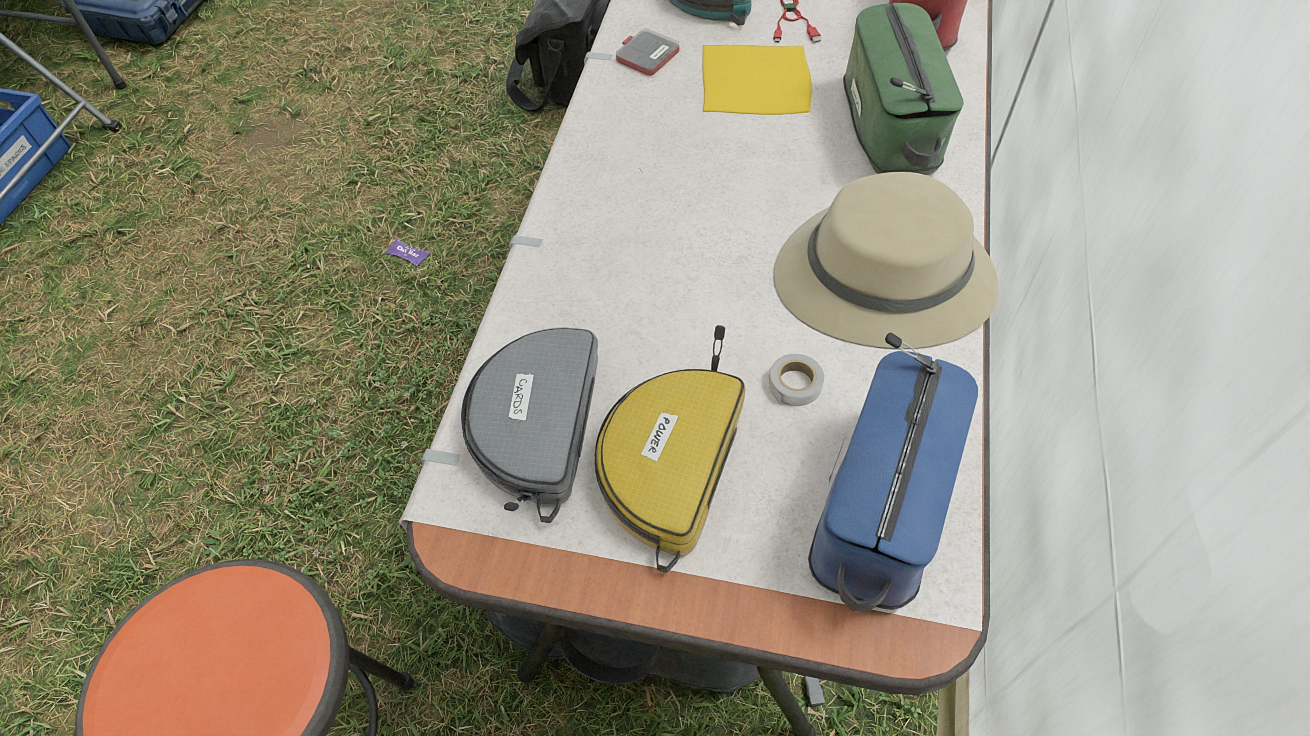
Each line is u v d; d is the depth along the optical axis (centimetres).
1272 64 80.6
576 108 134.7
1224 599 73.1
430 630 165.8
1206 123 91.5
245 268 218.7
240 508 181.5
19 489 185.8
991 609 139.9
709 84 136.6
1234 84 87.0
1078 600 104.1
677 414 97.2
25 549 178.1
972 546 92.9
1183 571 80.5
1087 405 111.4
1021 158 169.1
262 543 175.2
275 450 189.0
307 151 242.2
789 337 109.0
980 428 100.9
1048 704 108.9
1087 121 131.1
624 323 111.1
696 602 90.4
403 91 255.5
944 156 126.1
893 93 116.2
